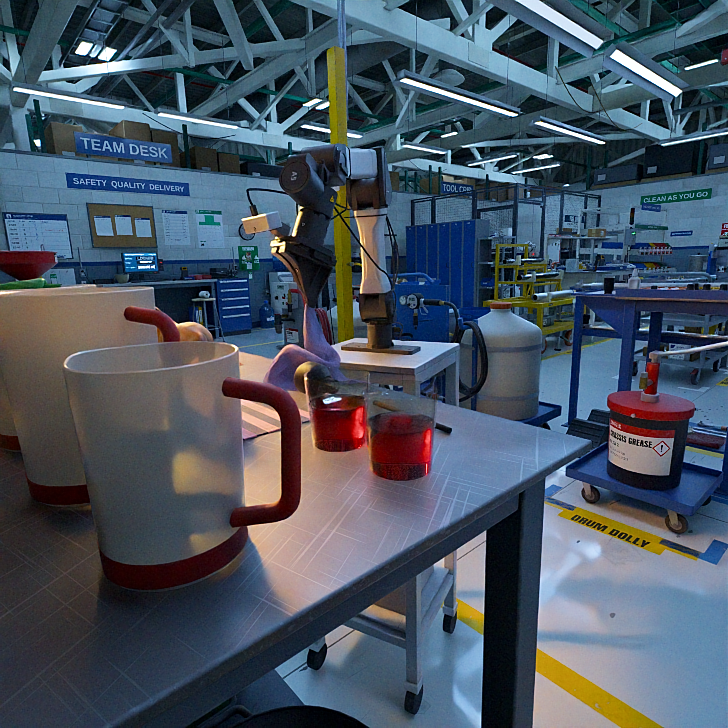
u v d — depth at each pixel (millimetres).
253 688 1045
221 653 263
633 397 2126
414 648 1150
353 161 928
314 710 875
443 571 1387
